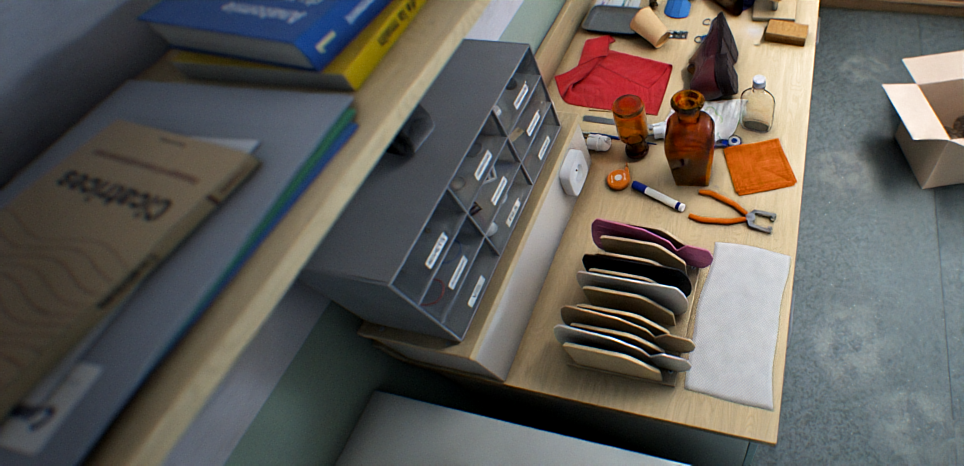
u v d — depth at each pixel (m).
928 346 1.705
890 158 2.181
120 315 0.326
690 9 1.484
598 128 1.230
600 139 1.158
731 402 0.842
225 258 0.346
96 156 0.395
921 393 1.620
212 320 0.332
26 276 0.332
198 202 0.360
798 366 1.699
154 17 0.455
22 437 0.284
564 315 0.852
